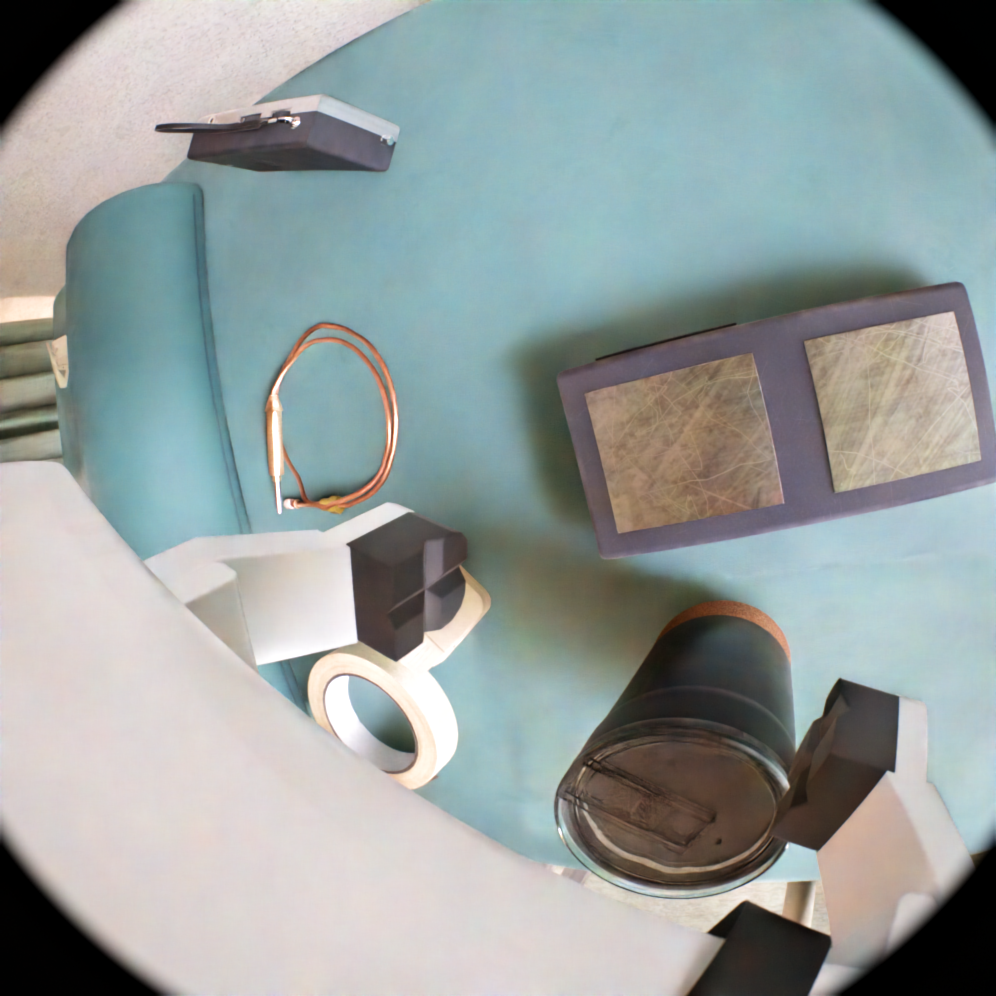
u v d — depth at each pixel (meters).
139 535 0.342
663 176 0.227
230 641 0.069
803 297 0.211
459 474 0.306
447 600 0.091
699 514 0.220
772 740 0.147
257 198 0.342
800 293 0.211
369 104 0.288
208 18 0.242
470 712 0.336
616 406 0.227
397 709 0.365
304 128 0.228
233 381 0.381
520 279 0.270
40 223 0.425
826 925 0.822
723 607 0.243
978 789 0.188
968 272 0.167
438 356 0.299
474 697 0.332
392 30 0.269
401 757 0.365
